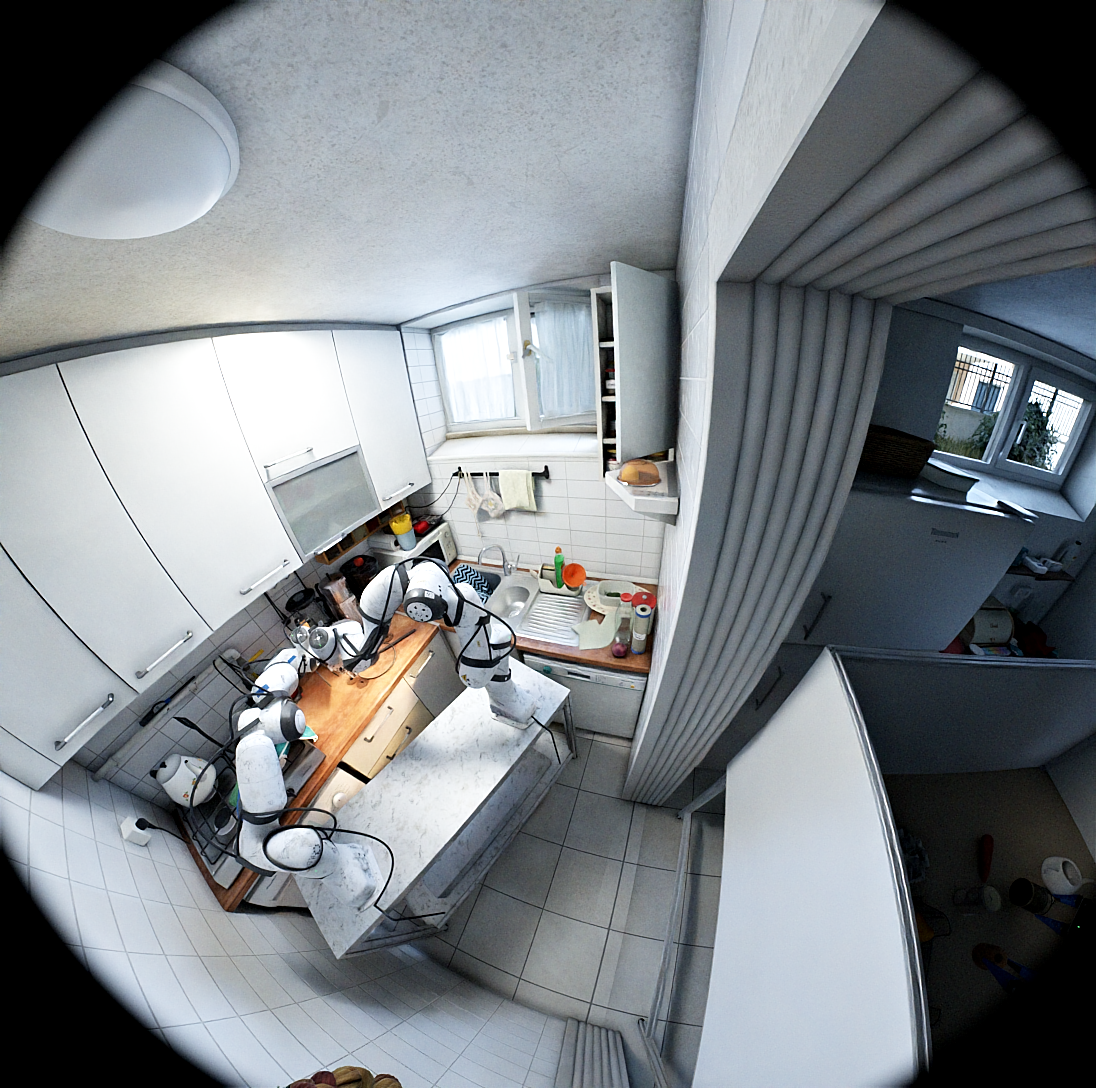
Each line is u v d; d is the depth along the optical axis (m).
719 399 0.321
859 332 0.220
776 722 0.559
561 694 1.152
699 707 0.665
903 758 0.532
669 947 0.623
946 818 0.400
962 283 0.097
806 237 0.128
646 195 0.412
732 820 0.596
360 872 0.509
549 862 1.086
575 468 1.427
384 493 1.370
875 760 0.257
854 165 0.053
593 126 0.233
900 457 0.550
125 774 0.366
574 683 1.391
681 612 0.516
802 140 0.051
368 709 1.021
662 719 0.736
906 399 0.767
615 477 0.873
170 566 0.509
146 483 0.428
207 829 0.454
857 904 0.157
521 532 1.736
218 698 0.764
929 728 0.445
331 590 1.197
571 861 1.087
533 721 1.044
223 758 0.673
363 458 1.213
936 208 0.052
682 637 0.548
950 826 0.377
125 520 0.383
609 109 0.200
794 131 0.050
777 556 0.408
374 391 1.194
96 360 0.242
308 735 0.855
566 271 0.880
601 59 0.125
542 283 0.997
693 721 0.706
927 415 0.754
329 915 0.416
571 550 1.702
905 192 0.055
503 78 0.145
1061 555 0.624
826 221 0.103
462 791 0.812
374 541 1.571
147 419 0.401
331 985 0.293
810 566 0.395
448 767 0.885
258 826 0.369
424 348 1.428
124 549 0.384
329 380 0.959
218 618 0.652
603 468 1.169
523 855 1.118
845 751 0.306
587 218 0.515
